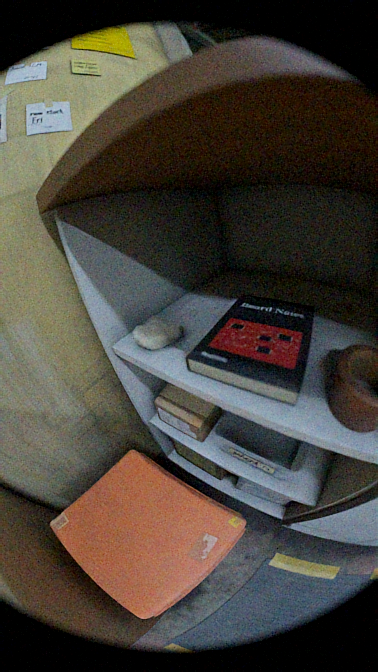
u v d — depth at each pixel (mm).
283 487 287
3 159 131
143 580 129
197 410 421
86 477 421
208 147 127
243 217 490
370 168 81
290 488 279
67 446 365
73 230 251
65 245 255
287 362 216
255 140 104
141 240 355
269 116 58
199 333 347
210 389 242
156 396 511
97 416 420
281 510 388
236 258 586
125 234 324
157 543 191
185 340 338
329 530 194
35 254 245
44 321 288
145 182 251
